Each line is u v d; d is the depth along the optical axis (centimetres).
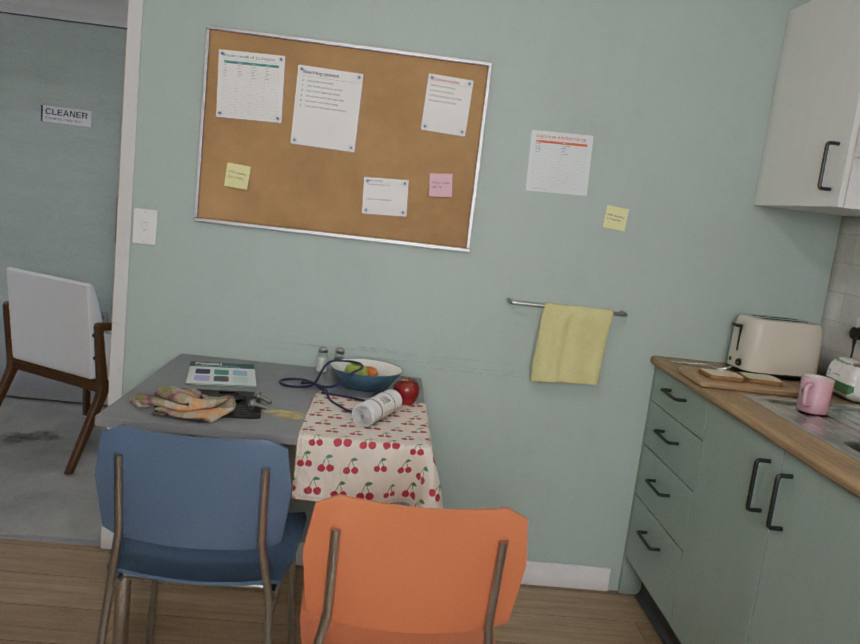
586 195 254.0
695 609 213.7
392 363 260.4
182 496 155.1
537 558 274.9
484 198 252.9
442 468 267.5
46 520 280.5
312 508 267.4
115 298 251.0
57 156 396.4
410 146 247.7
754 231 259.5
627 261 258.9
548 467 269.5
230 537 158.8
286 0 239.6
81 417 397.3
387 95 244.7
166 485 154.4
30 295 336.2
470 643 154.4
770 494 180.8
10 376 353.4
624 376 265.5
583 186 253.7
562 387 265.0
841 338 253.0
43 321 335.9
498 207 253.6
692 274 260.8
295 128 244.8
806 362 246.4
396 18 242.2
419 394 236.2
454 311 258.6
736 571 193.0
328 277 254.4
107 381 331.9
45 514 285.1
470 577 135.5
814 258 262.2
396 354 259.9
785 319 251.5
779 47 249.9
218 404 193.3
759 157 255.5
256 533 159.8
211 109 242.6
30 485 308.5
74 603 230.1
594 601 268.8
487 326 260.0
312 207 249.2
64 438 364.7
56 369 339.0
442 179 249.9
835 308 258.2
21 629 214.5
